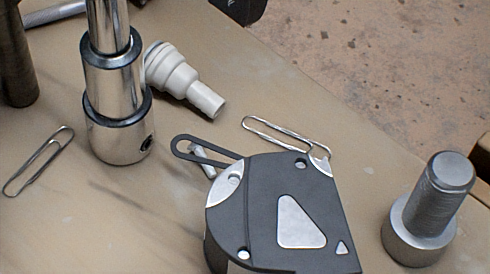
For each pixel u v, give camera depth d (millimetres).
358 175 385
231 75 421
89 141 390
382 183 383
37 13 434
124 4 310
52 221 372
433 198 316
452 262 359
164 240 366
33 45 433
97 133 369
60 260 361
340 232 328
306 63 1494
